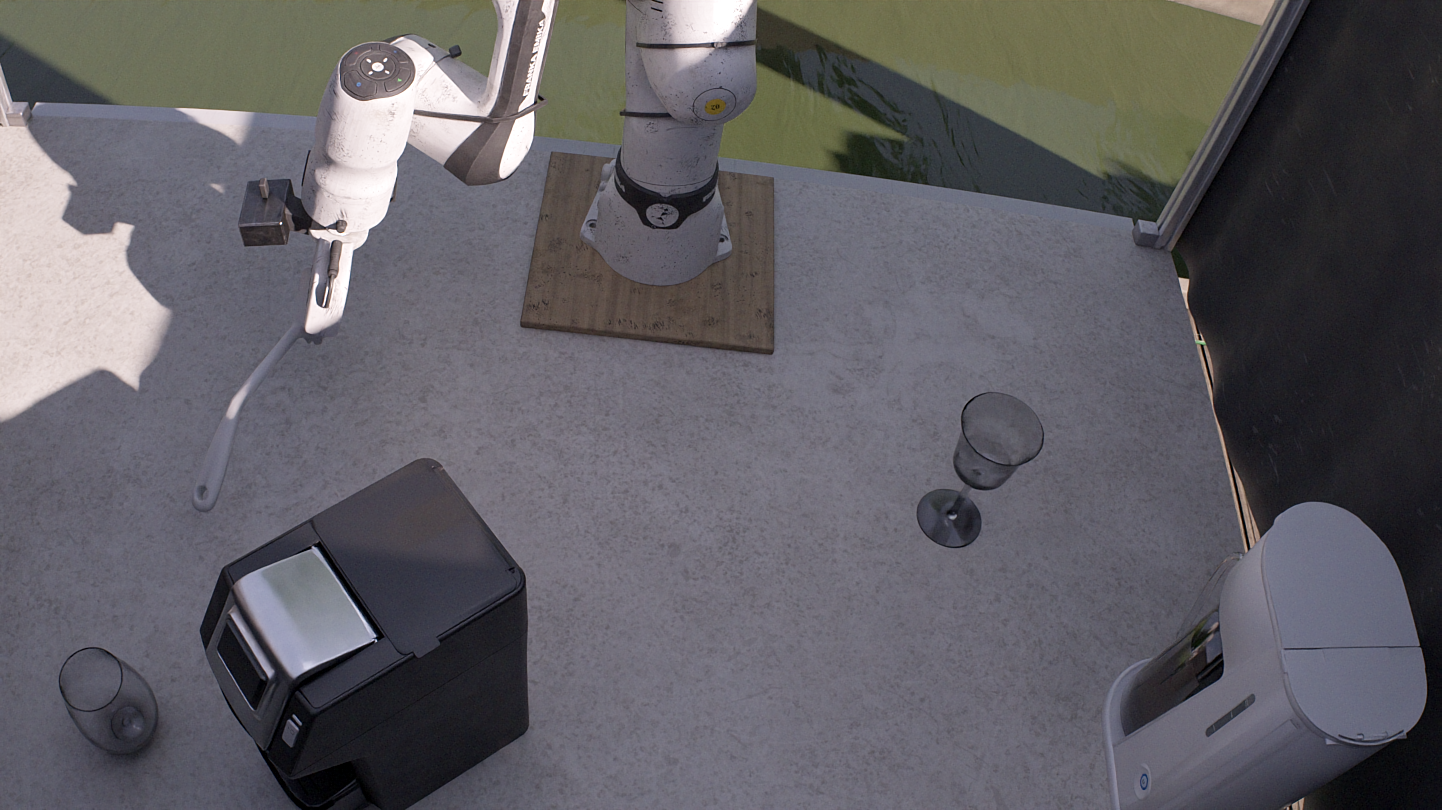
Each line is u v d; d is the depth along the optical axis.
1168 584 1.269
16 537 1.125
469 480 1.243
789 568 1.228
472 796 1.045
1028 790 1.109
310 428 1.254
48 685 1.038
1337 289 1.169
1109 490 1.337
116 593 1.108
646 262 1.395
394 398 1.291
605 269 1.421
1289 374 1.261
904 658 1.182
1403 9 1.039
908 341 1.430
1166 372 1.458
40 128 1.479
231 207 1.429
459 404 1.297
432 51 1.088
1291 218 1.291
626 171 1.320
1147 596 1.257
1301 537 0.915
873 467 1.315
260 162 1.480
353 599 0.823
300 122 1.537
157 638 1.088
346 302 1.361
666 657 1.153
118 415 1.230
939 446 1.344
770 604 1.201
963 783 1.107
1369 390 1.116
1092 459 1.360
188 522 1.168
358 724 0.822
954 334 1.447
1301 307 1.239
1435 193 0.991
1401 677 0.841
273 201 1.118
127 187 1.430
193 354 1.291
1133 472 1.356
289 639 0.782
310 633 0.791
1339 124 1.180
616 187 1.351
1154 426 1.402
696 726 1.114
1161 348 1.482
